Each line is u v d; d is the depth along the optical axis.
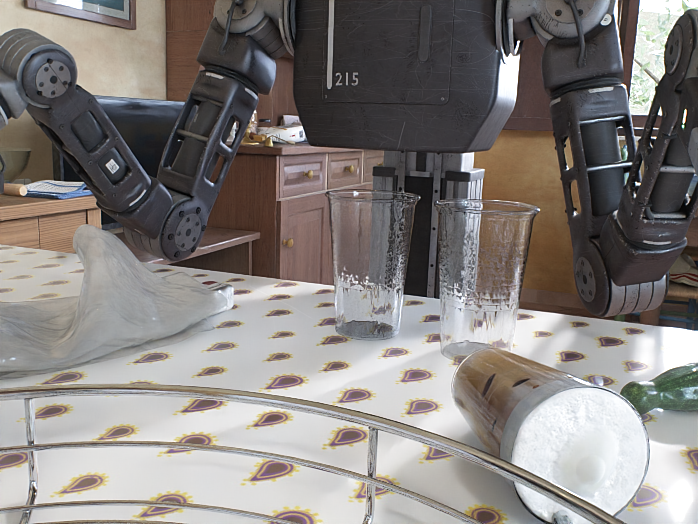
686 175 0.667
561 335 0.588
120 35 2.270
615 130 0.831
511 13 0.831
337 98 0.921
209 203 0.998
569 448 0.285
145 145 2.133
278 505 0.313
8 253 0.850
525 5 0.822
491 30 0.853
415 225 1.114
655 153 0.647
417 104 0.880
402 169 1.102
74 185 1.607
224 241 2.220
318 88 0.938
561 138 0.862
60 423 0.388
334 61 0.915
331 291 0.714
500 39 0.844
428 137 0.885
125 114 2.034
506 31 0.850
